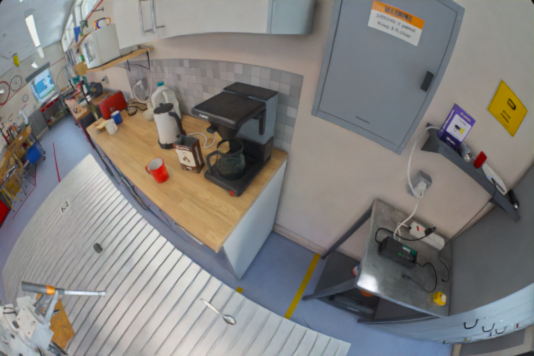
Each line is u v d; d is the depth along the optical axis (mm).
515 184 246
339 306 1022
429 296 467
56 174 1778
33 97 1845
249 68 704
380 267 578
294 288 1299
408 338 901
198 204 695
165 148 889
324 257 1434
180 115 1076
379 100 449
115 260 494
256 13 274
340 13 325
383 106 454
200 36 674
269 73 680
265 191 848
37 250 369
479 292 283
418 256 596
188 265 539
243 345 390
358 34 347
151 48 835
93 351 234
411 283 520
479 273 335
